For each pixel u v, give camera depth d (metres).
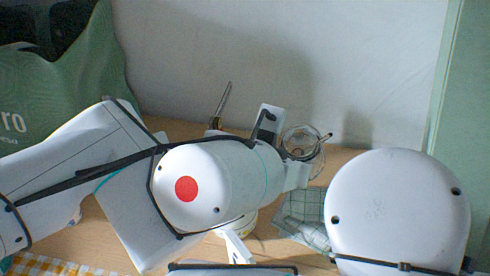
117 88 1.222
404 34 1.020
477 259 0.724
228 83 1.159
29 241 0.658
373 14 1.010
